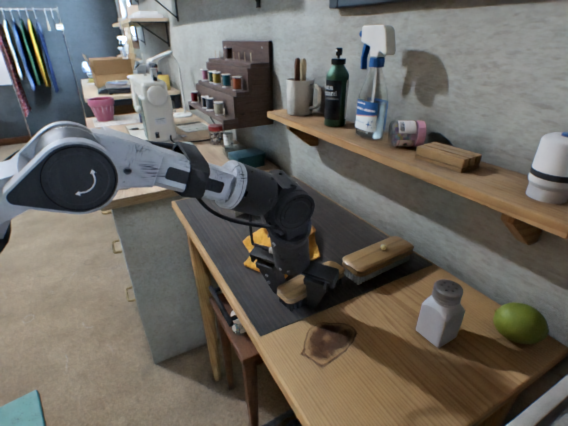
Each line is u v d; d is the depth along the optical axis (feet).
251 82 3.723
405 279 2.182
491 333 1.777
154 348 4.456
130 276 3.868
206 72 4.681
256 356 2.960
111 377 4.393
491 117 1.816
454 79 1.949
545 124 1.600
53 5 13.150
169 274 4.101
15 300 5.706
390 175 2.576
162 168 1.090
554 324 1.773
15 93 13.034
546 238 1.713
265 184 1.338
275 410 3.988
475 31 1.782
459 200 2.106
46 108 14.415
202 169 1.165
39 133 1.021
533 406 0.966
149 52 9.948
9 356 4.688
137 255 3.802
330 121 2.633
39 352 4.749
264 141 4.404
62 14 13.392
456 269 2.244
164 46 8.096
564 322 1.727
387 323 1.850
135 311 5.460
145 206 3.615
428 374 1.567
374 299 2.020
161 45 8.354
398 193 2.547
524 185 1.601
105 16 14.076
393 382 1.534
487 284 2.068
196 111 6.930
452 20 1.876
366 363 1.625
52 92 14.286
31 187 0.845
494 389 1.494
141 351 4.760
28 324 5.221
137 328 5.139
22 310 5.493
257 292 2.079
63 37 13.046
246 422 3.865
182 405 4.051
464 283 2.139
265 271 1.885
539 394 1.931
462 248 2.167
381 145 2.200
